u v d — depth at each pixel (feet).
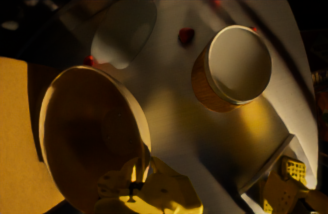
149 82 0.845
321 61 0.879
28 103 0.582
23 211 0.374
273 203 0.453
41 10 0.720
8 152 0.404
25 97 0.567
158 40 0.833
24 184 0.438
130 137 0.855
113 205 0.212
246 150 0.739
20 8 0.580
